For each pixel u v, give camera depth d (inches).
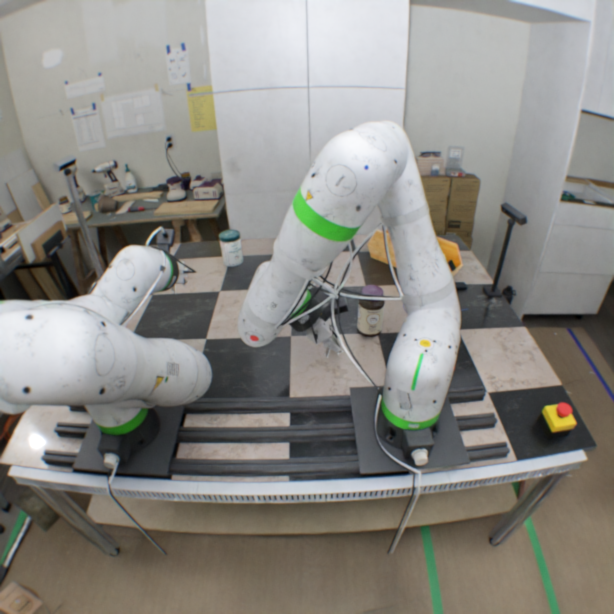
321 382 40.75
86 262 107.37
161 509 47.27
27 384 12.05
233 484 31.39
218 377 41.47
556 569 45.34
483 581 45.87
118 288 28.15
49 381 12.04
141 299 29.99
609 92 63.44
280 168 67.65
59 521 52.42
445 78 76.45
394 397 29.72
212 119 83.16
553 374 40.33
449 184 86.44
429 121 83.23
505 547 49.58
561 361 81.09
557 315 95.23
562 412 32.21
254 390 39.95
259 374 41.80
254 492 30.81
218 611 43.89
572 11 45.87
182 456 33.39
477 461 32.19
